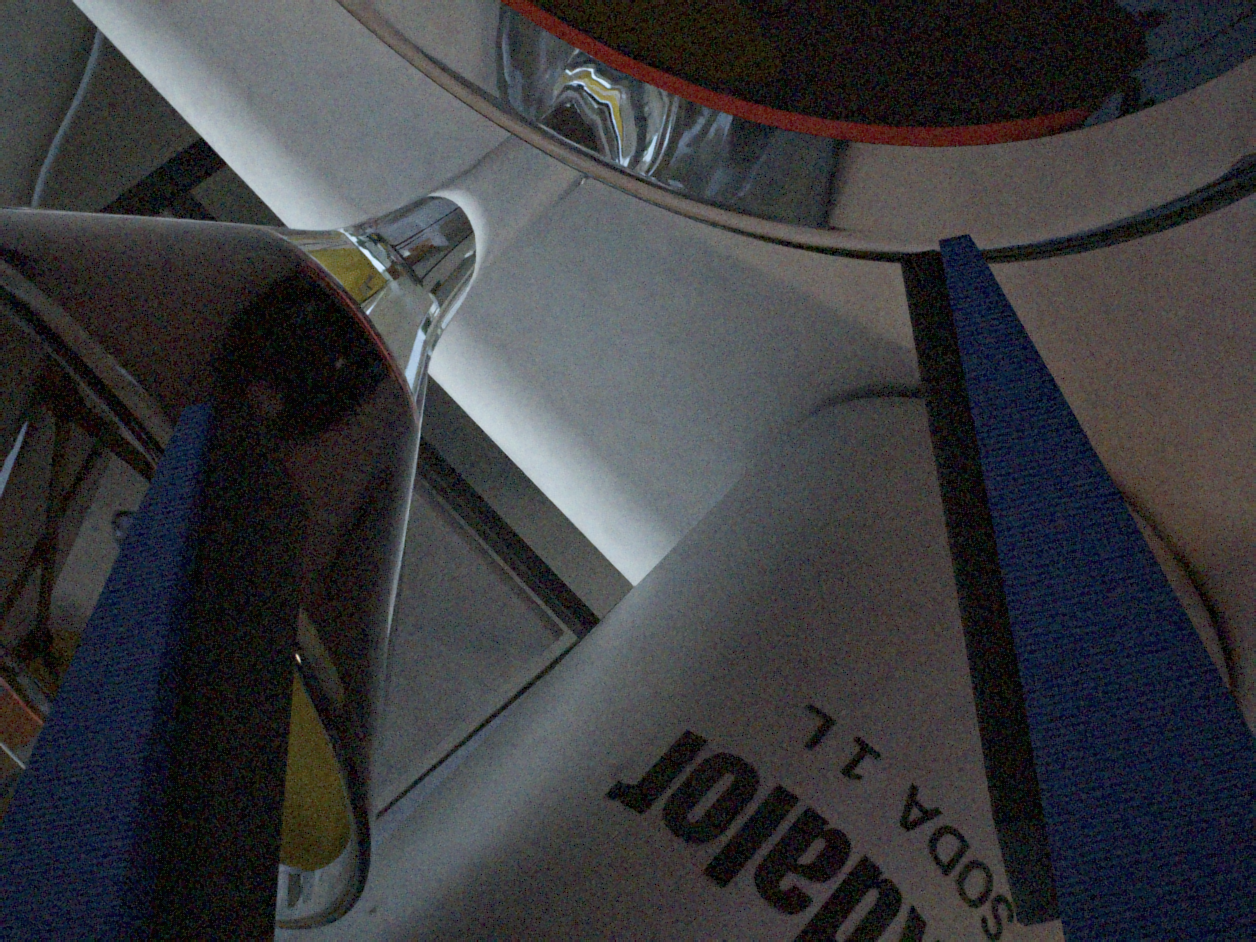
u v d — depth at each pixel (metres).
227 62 0.408
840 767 0.285
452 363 0.421
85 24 1.938
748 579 0.310
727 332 0.363
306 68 0.393
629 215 0.360
